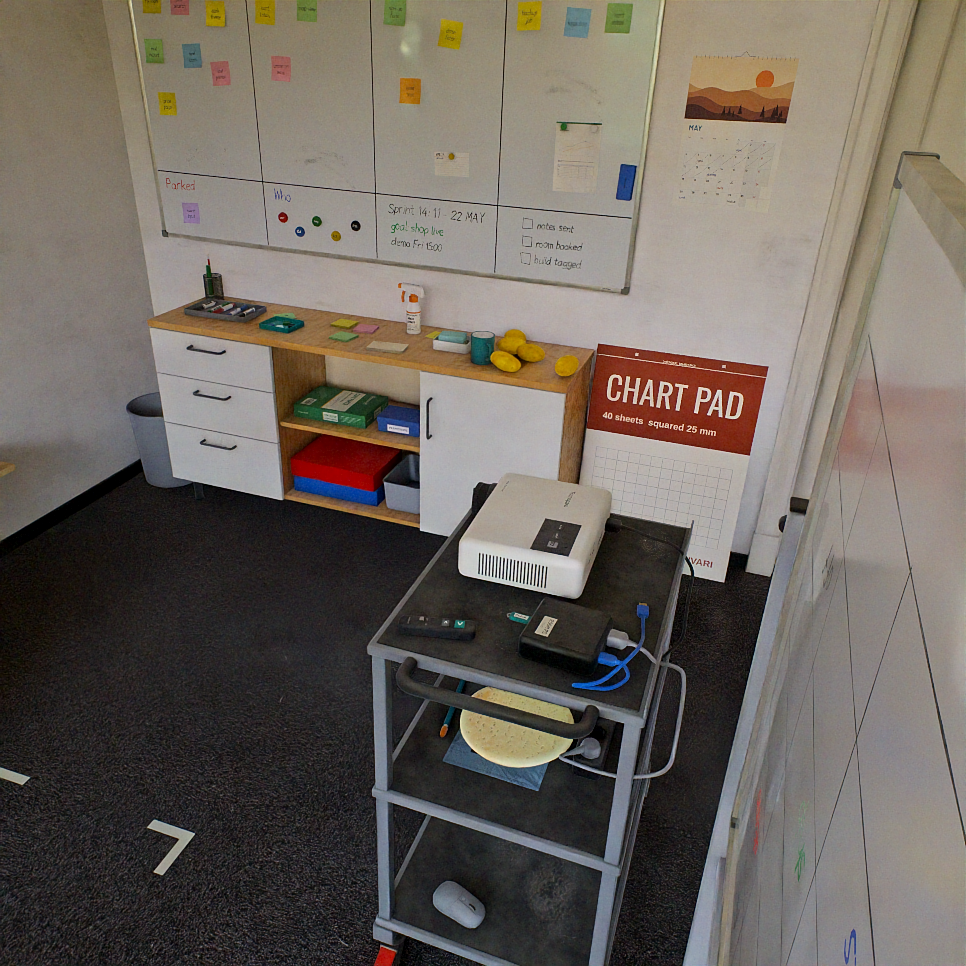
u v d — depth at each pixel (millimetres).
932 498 369
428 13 2698
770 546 3086
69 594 2902
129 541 3210
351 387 3408
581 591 1471
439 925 1687
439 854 1830
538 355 2820
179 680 2536
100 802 2136
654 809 2169
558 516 1577
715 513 3030
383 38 2778
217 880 1951
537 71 2662
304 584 2995
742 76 2491
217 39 2972
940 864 271
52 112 2952
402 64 2793
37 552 3125
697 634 2818
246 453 3236
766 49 2447
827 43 2394
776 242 2657
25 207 2915
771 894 622
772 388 2858
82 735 2333
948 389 381
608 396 3033
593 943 1512
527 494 1650
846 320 2831
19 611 2811
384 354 2872
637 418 3022
